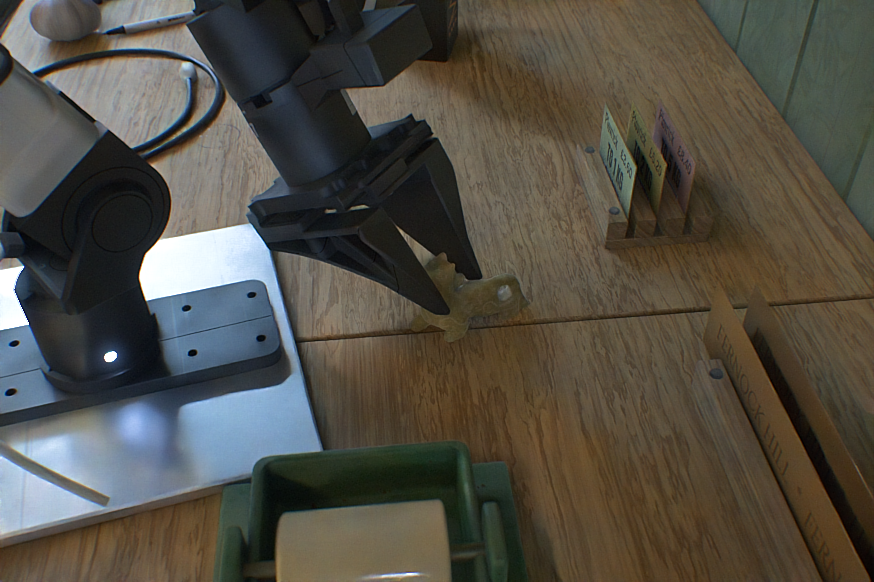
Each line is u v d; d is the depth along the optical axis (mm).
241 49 460
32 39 863
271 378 513
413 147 506
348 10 417
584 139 717
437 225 525
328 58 426
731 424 466
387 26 415
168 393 506
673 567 431
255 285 559
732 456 459
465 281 590
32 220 412
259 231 535
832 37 660
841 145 658
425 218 528
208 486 459
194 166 695
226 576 366
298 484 439
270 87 479
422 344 546
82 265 433
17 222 411
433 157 505
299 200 493
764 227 629
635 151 643
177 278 580
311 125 480
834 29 656
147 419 491
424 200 519
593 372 527
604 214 605
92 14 846
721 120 737
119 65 821
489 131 728
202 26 459
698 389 502
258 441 479
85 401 495
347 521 375
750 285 583
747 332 517
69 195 418
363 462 432
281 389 507
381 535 370
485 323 560
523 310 568
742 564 432
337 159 490
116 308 473
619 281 588
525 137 721
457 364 533
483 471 465
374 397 515
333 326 559
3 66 376
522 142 715
